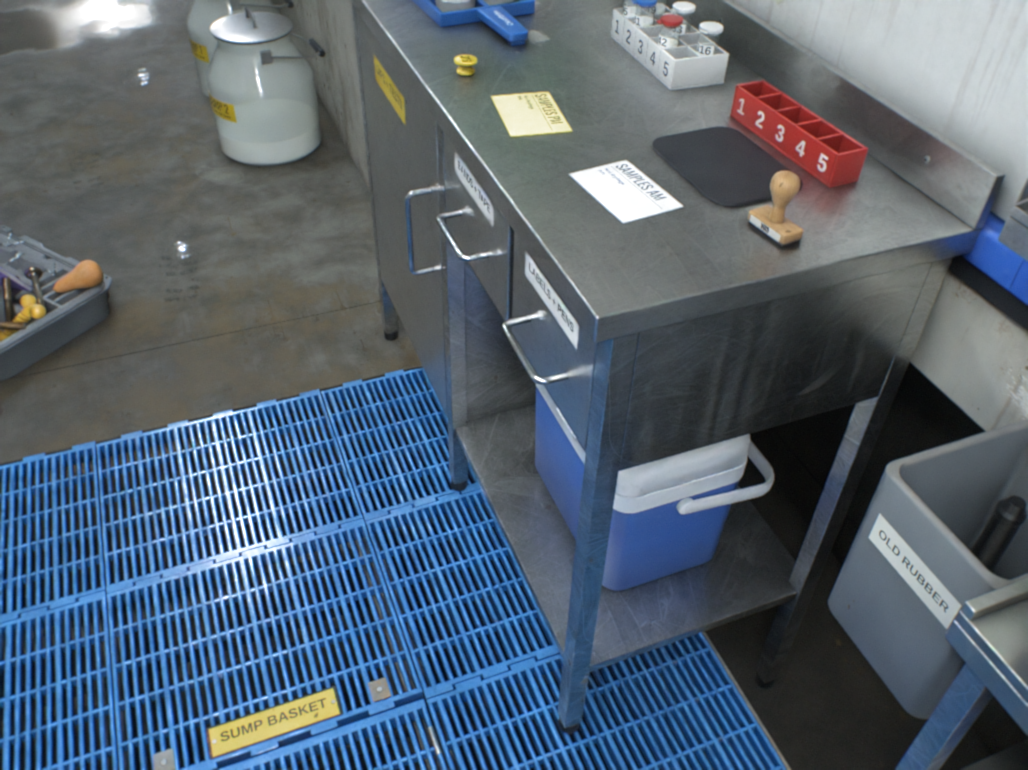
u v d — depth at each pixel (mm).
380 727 1522
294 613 1686
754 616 1843
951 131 1091
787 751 1632
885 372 1178
